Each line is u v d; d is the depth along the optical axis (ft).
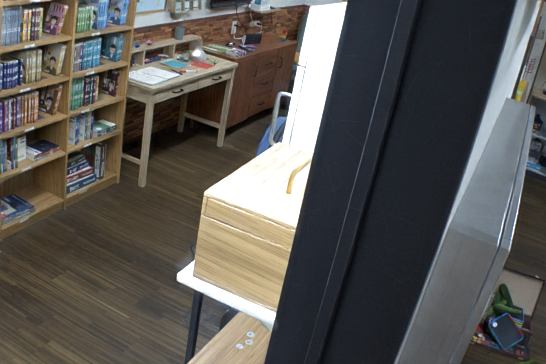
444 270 2.167
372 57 1.503
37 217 11.271
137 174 13.999
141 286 10.148
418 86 1.474
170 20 14.822
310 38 3.182
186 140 16.439
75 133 11.593
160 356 8.676
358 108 1.564
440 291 2.200
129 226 11.841
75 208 12.041
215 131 17.461
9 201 11.073
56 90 10.775
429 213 1.566
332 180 1.664
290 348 1.922
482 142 2.509
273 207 2.559
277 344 1.941
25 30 9.441
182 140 16.387
